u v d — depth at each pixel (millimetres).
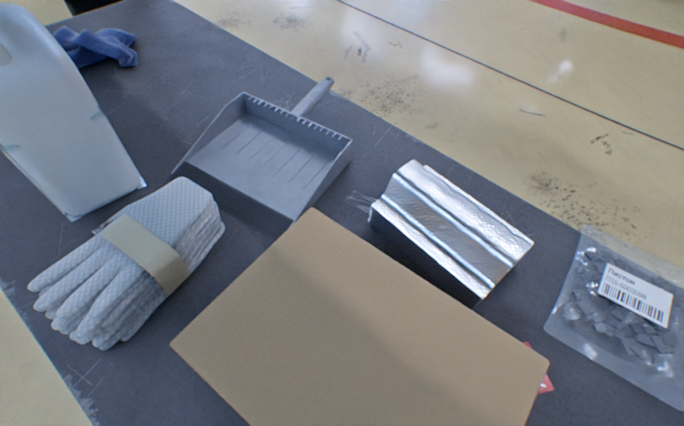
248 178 635
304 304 367
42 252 544
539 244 579
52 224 573
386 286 381
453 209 505
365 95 1017
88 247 463
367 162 672
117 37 825
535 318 508
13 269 527
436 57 1142
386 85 1048
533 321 505
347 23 1249
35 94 435
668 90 1069
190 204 508
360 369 333
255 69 832
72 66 461
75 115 477
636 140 942
